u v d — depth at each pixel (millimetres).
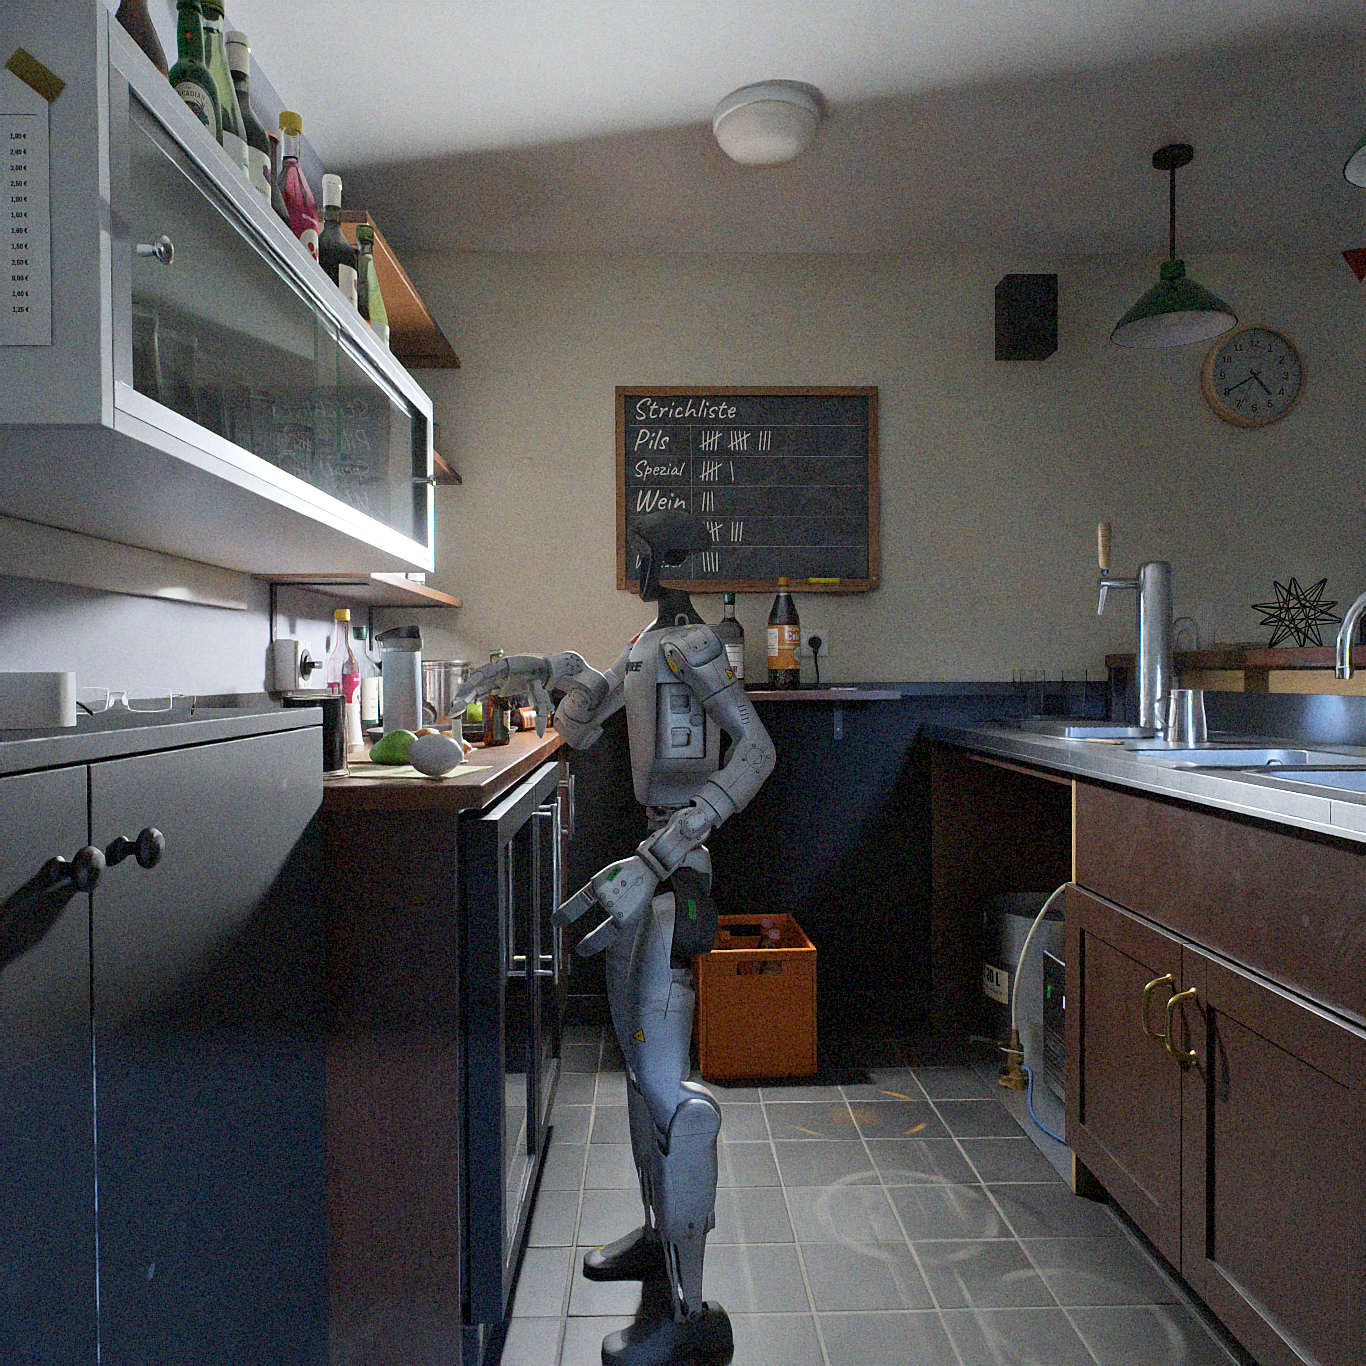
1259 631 3110
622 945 1778
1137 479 3093
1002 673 3093
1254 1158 1426
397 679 2155
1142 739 2268
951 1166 2187
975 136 2398
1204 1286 1544
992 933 2792
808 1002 2665
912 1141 2304
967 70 2133
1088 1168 1957
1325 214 2821
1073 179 2611
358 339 1490
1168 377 3090
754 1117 2434
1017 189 2664
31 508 1194
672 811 1746
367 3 1909
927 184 2633
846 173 2572
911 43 2040
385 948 1445
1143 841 1768
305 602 2363
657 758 1621
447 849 1445
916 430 3075
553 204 2733
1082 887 2056
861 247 3023
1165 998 1657
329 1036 1445
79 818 805
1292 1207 1342
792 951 2661
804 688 3031
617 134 2379
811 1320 1673
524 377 3044
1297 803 1279
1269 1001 1376
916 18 1962
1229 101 2256
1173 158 2456
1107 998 1888
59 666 1384
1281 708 2293
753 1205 2033
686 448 3047
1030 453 3084
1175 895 1660
